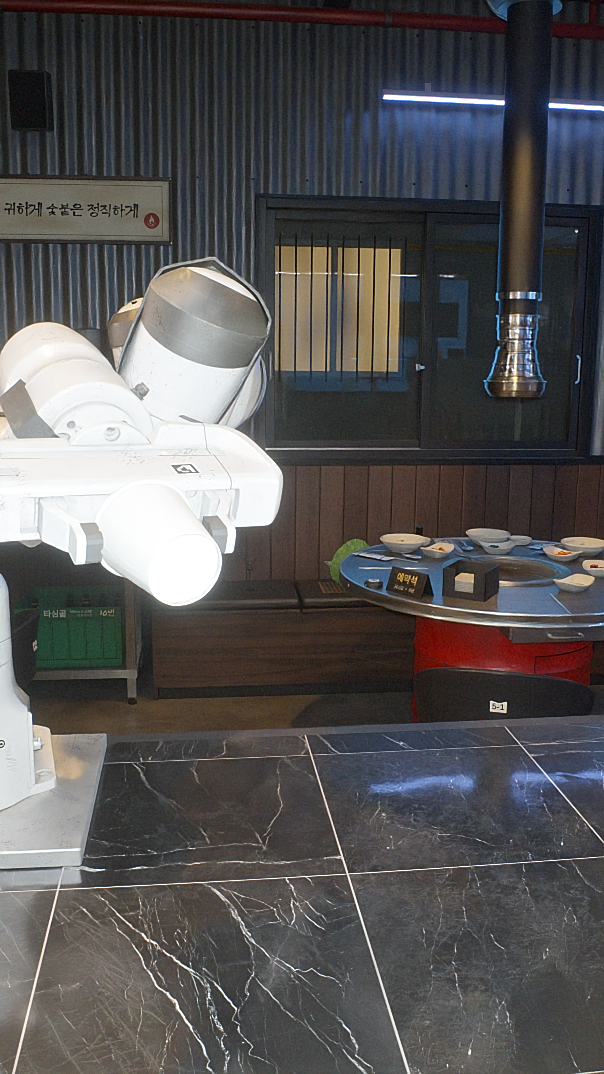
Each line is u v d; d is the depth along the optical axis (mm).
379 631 3763
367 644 3768
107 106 3659
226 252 3823
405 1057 601
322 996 661
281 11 3474
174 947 715
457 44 3765
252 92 3704
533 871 828
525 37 2645
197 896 786
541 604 2585
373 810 942
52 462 541
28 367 655
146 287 3803
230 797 968
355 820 921
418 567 3038
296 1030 625
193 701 3726
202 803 954
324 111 3749
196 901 778
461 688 2057
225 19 3655
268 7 3468
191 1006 648
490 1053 604
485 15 3749
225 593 3750
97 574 3996
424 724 1176
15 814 888
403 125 3804
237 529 4028
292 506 4036
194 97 3686
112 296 3801
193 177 3746
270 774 1023
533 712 2027
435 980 679
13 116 3480
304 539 4069
